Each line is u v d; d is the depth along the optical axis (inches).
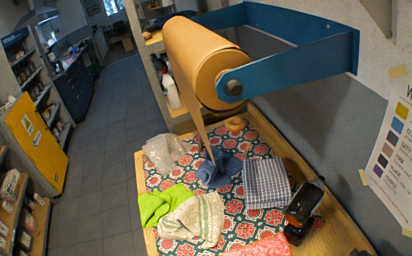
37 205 71.14
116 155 96.76
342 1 13.24
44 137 80.17
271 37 26.75
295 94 26.61
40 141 75.90
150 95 135.80
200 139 39.73
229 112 15.72
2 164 61.63
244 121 39.81
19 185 58.11
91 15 265.44
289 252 20.25
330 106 20.48
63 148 103.86
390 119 12.90
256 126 39.43
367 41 12.73
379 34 11.29
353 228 19.23
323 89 20.68
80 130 122.54
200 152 37.17
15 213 48.52
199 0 45.66
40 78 100.91
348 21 13.71
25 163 65.97
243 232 24.68
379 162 15.18
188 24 20.49
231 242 23.94
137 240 61.54
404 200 12.41
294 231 21.14
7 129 56.57
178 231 25.44
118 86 161.15
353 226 19.41
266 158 33.18
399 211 13.06
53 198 79.97
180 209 25.95
